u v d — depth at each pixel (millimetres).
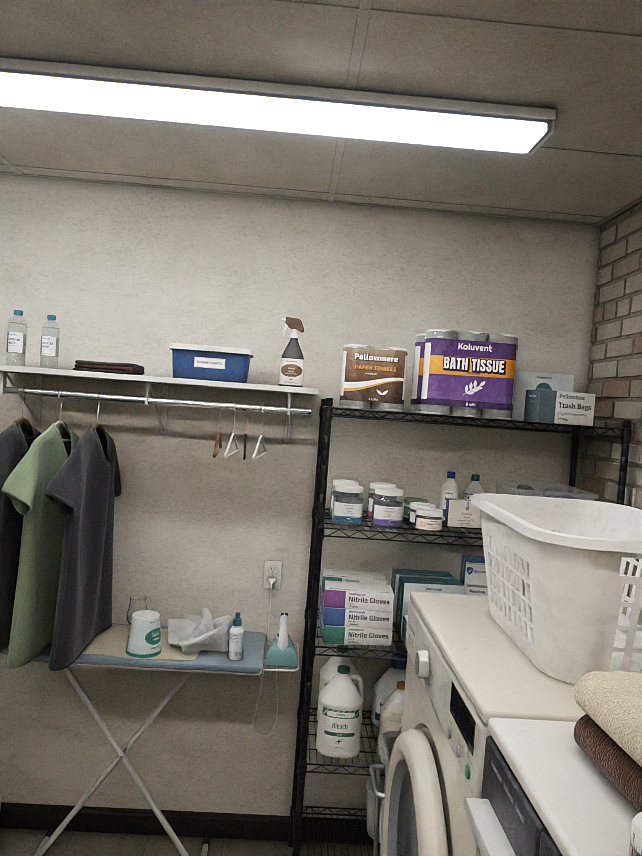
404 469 2778
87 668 2754
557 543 1139
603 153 2036
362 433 2766
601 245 2749
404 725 1717
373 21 1438
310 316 2741
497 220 2757
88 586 2363
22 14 1512
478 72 1618
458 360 2376
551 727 1019
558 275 2776
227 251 2718
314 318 2741
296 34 1511
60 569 2394
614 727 836
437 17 1401
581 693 925
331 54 1585
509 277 2768
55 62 1712
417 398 2544
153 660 2352
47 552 2322
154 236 2704
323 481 2304
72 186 2684
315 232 2729
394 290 2751
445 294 2760
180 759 2783
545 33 1430
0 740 2751
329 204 2728
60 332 2703
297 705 2795
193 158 2346
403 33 1475
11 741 2752
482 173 2285
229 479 2751
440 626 1466
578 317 2785
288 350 2532
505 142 1857
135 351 2717
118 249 2700
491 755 1004
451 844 1244
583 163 2133
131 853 2659
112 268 2702
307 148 2177
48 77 1717
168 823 2524
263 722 2792
